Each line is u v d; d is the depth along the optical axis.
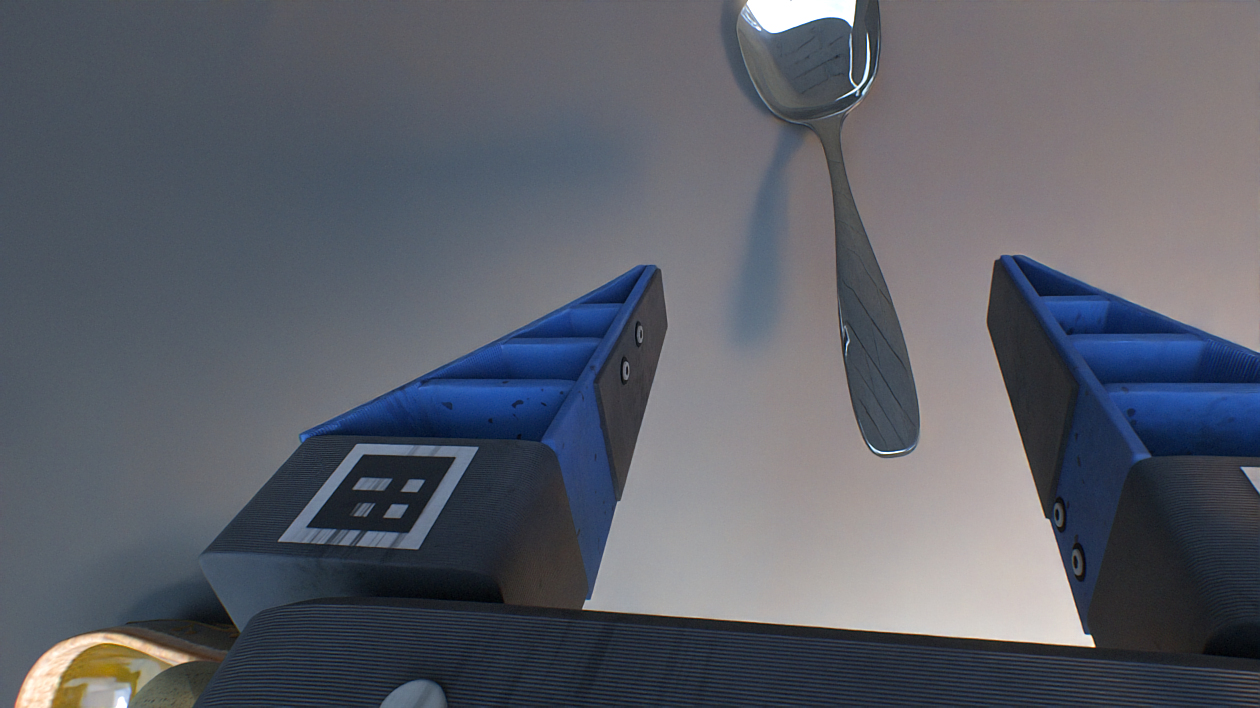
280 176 0.385
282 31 0.393
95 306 0.415
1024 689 0.057
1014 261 0.141
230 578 0.089
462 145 0.354
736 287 0.309
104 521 0.399
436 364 0.348
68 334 0.420
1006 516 0.272
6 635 0.413
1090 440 0.096
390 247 0.361
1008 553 0.271
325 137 0.379
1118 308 0.120
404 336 0.354
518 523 0.088
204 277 0.394
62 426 0.415
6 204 0.444
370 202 0.367
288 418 0.370
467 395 0.116
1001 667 0.059
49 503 0.412
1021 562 0.269
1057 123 0.279
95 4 0.437
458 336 0.346
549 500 0.096
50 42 0.446
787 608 0.292
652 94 0.328
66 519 0.408
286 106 0.388
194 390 0.389
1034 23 0.284
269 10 0.397
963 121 0.289
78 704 0.358
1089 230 0.272
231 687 0.067
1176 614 0.073
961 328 0.282
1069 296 0.124
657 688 0.061
